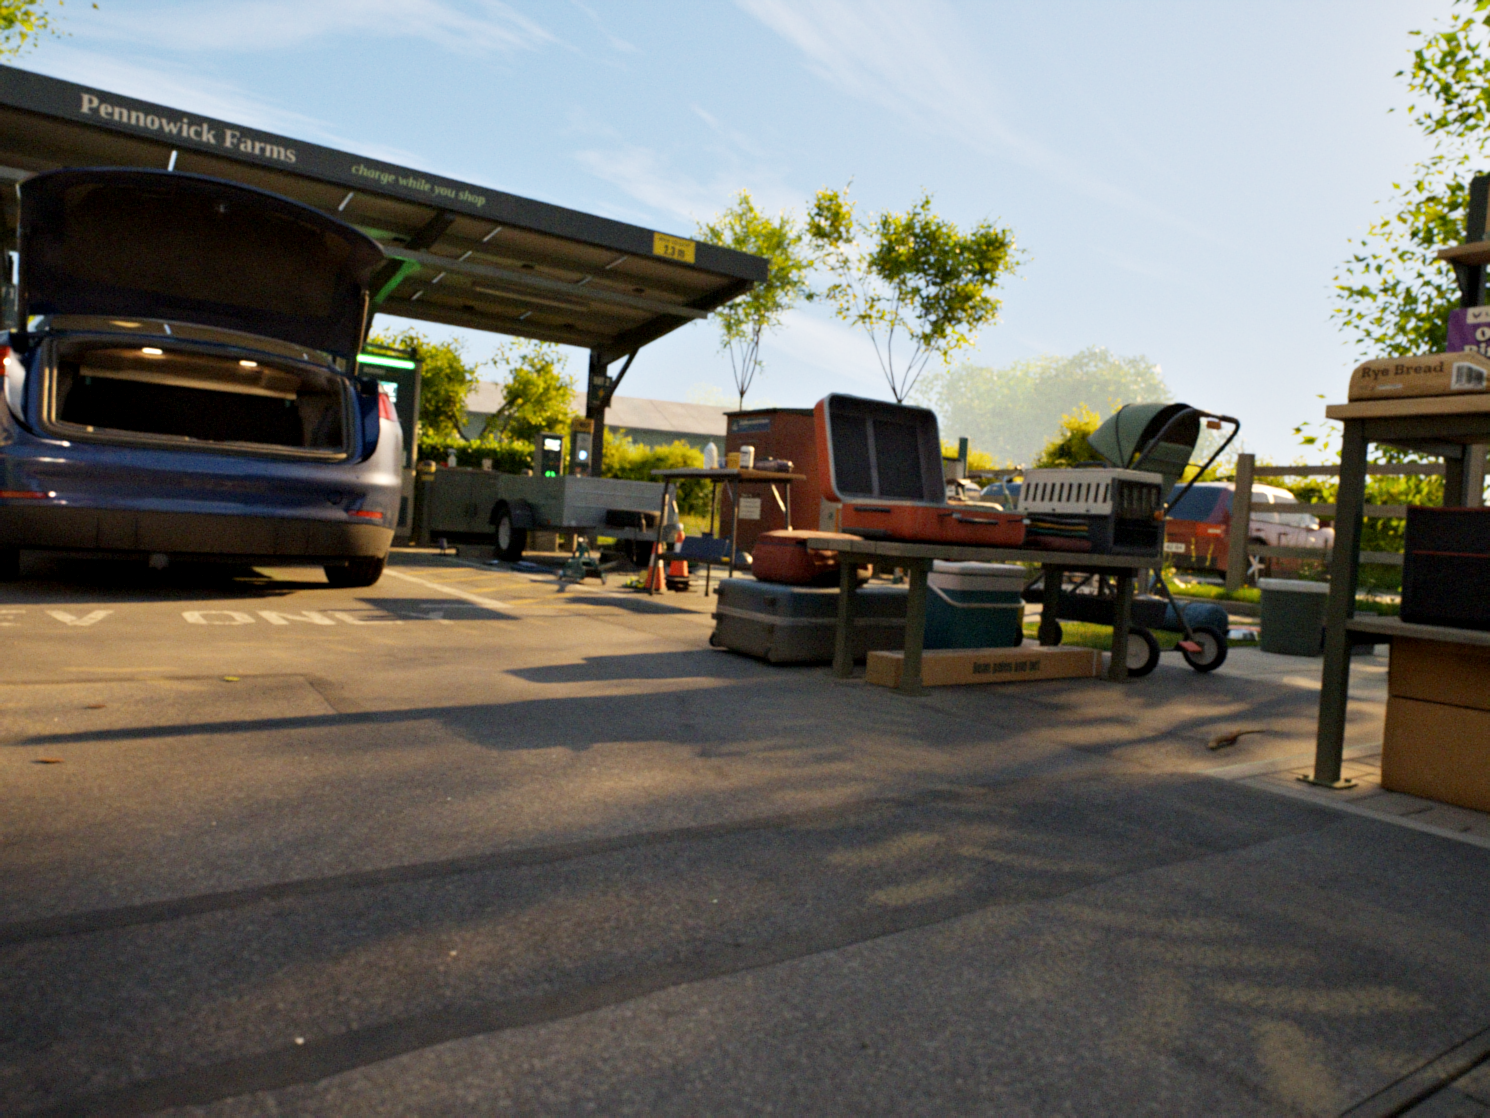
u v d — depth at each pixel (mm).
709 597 6155
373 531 4688
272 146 7006
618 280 9618
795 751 2114
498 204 7951
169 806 1483
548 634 3815
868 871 1400
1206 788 2025
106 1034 862
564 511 8167
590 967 1049
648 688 2767
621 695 2634
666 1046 902
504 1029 913
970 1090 863
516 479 9070
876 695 2902
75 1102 764
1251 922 1302
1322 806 1940
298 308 4893
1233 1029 1006
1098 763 2191
